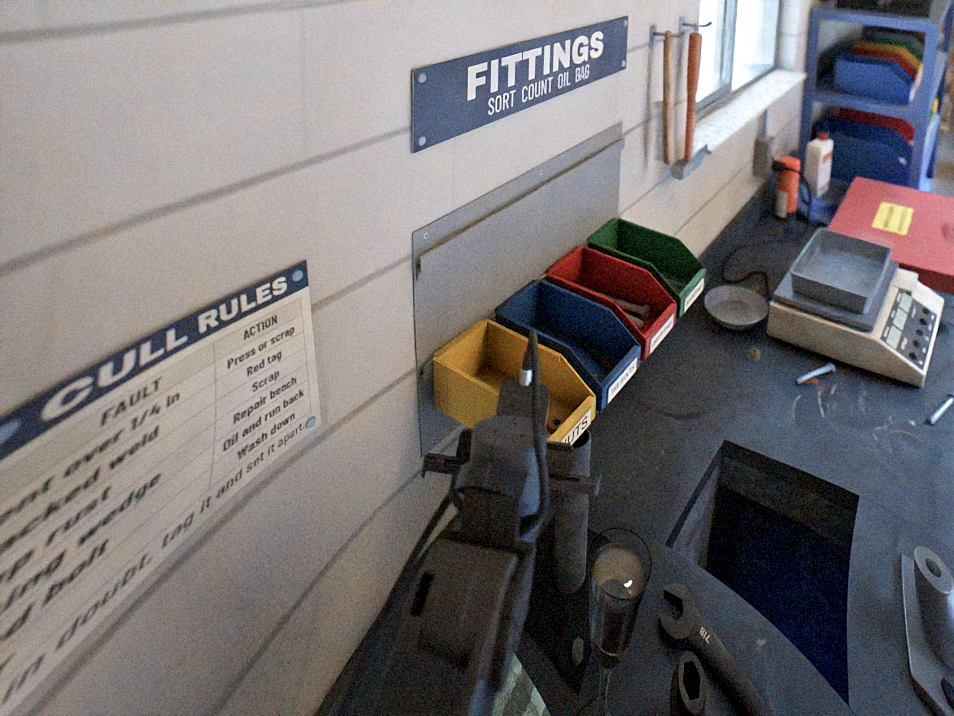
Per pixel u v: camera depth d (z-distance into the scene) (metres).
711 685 0.811
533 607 0.852
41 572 0.501
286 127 0.604
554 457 0.600
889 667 0.853
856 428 1.185
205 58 0.529
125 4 0.469
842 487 1.051
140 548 0.542
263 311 0.593
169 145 0.508
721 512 1.217
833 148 2.478
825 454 1.121
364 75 0.678
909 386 1.301
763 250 1.857
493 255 0.900
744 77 2.103
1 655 0.504
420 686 0.394
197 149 0.529
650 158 1.322
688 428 1.183
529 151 0.950
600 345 0.941
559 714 0.788
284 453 0.630
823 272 1.540
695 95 1.382
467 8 0.801
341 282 0.677
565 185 1.040
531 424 0.531
